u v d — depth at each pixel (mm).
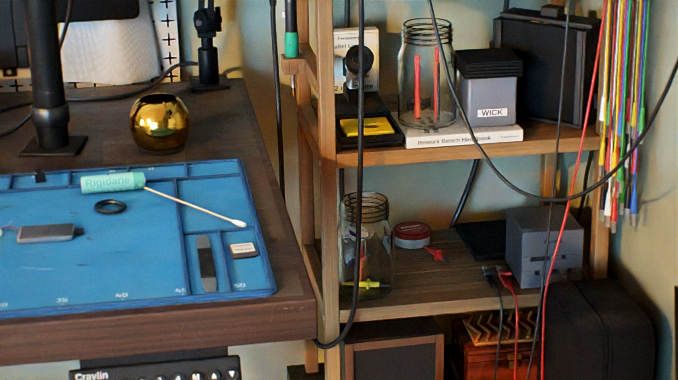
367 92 1733
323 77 1537
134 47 1737
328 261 1618
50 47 1460
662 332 1582
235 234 1258
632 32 1540
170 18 1766
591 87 1535
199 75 1732
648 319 1527
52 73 1470
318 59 1531
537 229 1673
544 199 1435
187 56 1810
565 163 1903
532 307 2029
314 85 1591
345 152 1579
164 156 1480
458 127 1615
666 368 1578
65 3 1672
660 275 1575
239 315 1122
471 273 1741
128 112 1637
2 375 1930
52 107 1482
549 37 1635
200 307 1117
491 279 1709
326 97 1546
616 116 1551
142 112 1464
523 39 1658
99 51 1753
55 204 1341
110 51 1743
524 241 1667
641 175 1612
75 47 1741
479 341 1736
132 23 1730
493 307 1677
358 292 1611
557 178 1946
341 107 1674
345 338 1683
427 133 1596
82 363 1124
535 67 1659
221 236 1248
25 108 1661
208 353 1140
